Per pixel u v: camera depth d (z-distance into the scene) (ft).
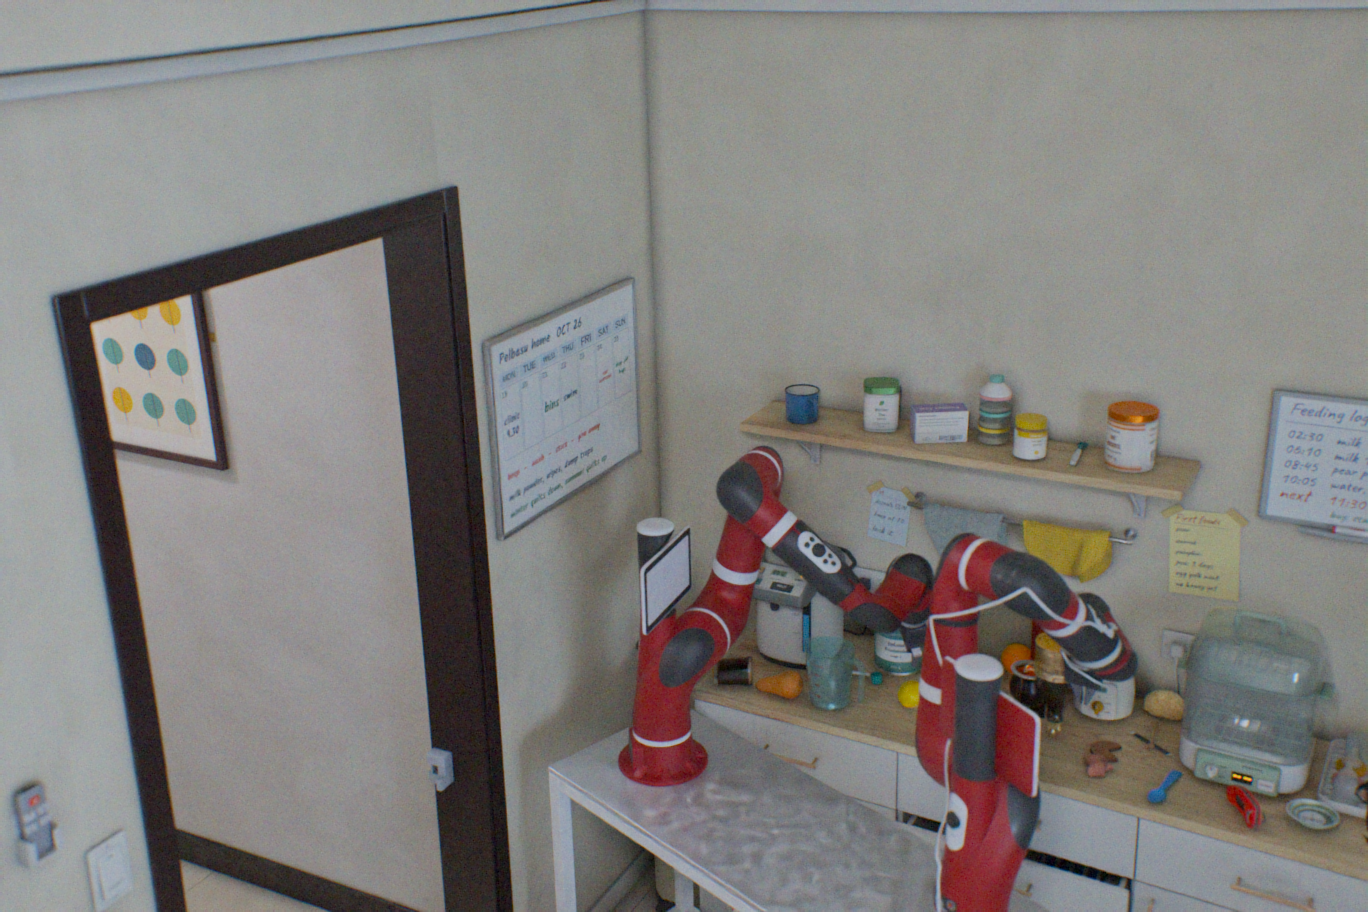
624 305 12.398
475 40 10.197
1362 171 9.989
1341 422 10.522
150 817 8.640
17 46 6.468
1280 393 10.633
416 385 10.718
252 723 13.761
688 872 10.378
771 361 12.551
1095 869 12.008
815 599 12.111
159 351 12.658
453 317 10.398
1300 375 10.576
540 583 11.976
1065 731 11.437
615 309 12.279
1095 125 10.671
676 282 12.746
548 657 12.264
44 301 7.529
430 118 9.895
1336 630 11.052
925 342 11.822
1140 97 10.471
